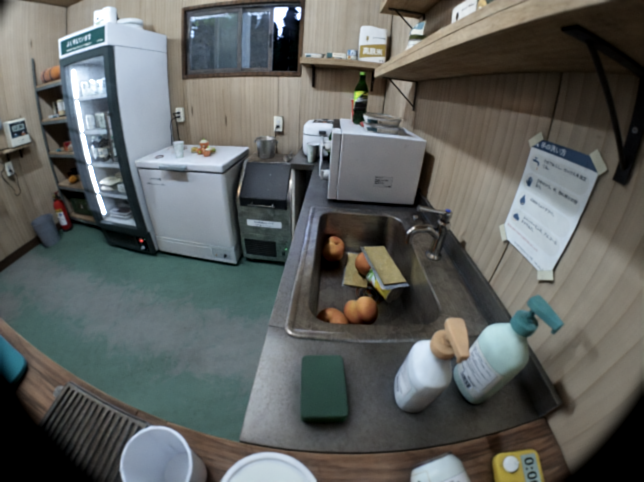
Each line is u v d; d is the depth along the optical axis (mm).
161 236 1624
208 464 168
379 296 662
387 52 1583
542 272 299
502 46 245
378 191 856
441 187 743
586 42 131
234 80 1696
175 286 1429
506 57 290
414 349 261
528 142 363
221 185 1424
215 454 182
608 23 93
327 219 812
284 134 1864
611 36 106
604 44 119
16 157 1168
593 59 135
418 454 196
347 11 1474
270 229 1625
